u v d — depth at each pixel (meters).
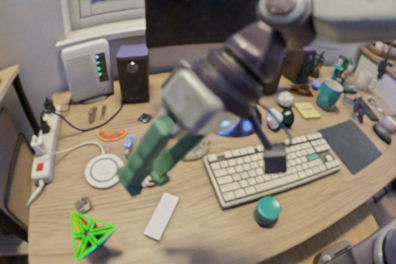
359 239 0.528
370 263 0.286
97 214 0.412
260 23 0.163
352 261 0.307
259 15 0.164
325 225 0.418
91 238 0.308
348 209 0.445
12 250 0.514
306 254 0.512
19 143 0.642
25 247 0.538
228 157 0.505
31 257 0.315
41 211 0.393
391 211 1.200
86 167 0.482
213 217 0.432
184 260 0.366
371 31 0.116
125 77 0.601
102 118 0.609
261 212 0.404
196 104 0.167
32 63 0.598
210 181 0.493
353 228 0.558
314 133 0.631
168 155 0.259
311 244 0.532
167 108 0.183
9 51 0.521
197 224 0.419
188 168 0.514
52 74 0.663
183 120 0.173
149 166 0.208
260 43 0.162
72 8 0.605
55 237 0.359
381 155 0.582
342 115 0.718
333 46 0.969
